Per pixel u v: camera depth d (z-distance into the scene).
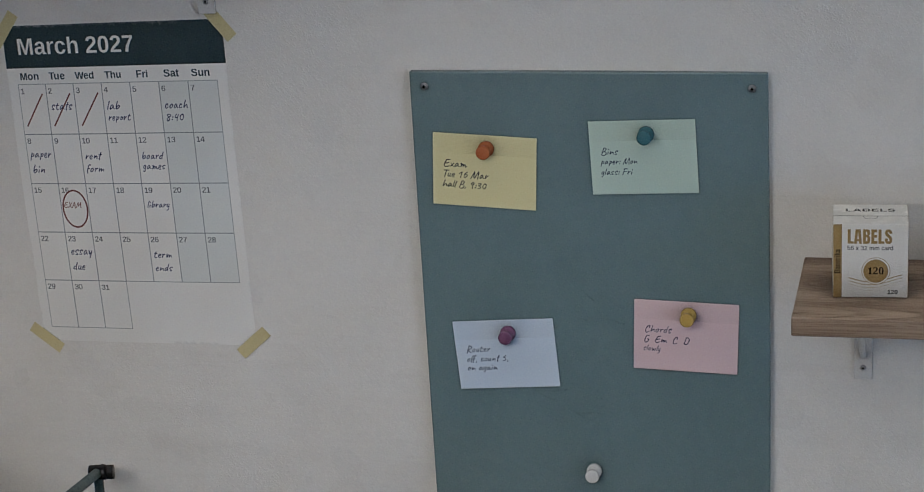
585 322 2.317
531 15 2.227
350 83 2.304
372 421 2.439
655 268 2.275
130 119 2.385
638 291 2.289
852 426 2.292
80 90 2.388
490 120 2.266
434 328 2.366
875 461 2.300
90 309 2.484
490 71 2.248
